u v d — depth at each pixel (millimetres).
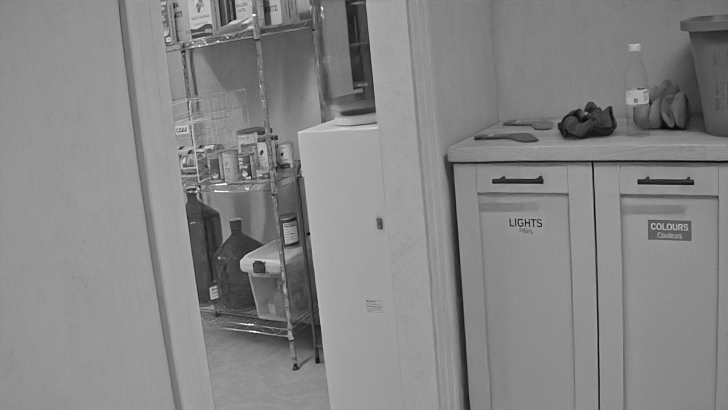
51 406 1136
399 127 2144
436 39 2208
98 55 1195
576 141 2072
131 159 1266
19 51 1065
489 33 2540
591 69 2410
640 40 2304
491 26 2554
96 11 1185
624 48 2337
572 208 2080
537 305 2209
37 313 1112
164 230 1315
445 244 2242
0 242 1052
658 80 2302
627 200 2000
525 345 2258
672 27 2241
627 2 2298
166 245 1319
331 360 2599
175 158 1339
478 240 2255
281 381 3411
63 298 1154
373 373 2518
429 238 2182
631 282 2043
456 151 2215
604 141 2024
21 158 1078
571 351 2183
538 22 2467
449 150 2226
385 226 2367
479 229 2247
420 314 2246
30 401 1101
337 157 2403
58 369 1147
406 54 2081
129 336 1273
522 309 2238
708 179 1864
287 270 3452
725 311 1910
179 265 1350
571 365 2193
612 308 2081
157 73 1293
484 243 2256
